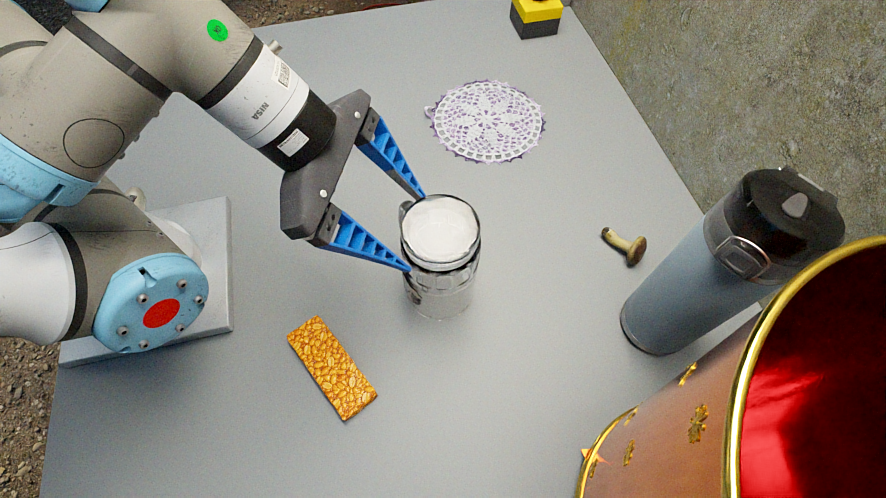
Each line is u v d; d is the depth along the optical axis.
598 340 0.524
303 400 0.490
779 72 0.454
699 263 0.369
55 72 0.239
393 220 0.604
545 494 0.446
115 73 0.249
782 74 0.452
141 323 0.351
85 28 0.242
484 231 0.596
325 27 0.806
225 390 0.495
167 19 0.254
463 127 0.686
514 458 0.463
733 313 0.393
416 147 0.667
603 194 0.626
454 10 0.830
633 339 0.509
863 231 0.406
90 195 0.374
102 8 0.242
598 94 0.723
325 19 0.817
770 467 0.361
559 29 0.804
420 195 0.455
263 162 0.653
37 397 1.240
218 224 0.582
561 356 0.515
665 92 0.633
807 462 0.327
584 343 0.522
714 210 0.354
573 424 0.479
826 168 0.428
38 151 0.242
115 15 0.244
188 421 0.479
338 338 0.525
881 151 0.376
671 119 0.634
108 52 0.245
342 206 0.615
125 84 0.254
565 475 0.455
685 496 0.201
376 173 0.643
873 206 0.392
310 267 0.570
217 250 0.563
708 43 0.537
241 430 0.475
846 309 0.271
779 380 0.346
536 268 0.570
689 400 0.237
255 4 2.128
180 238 0.527
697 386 0.237
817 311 0.281
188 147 0.667
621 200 0.621
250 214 0.609
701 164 0.595
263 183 0.634
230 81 0.284
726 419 0.177
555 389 0.497
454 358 0.514
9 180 0.240
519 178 0.639
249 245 0.585
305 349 0.503
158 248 0.357
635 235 0.594
